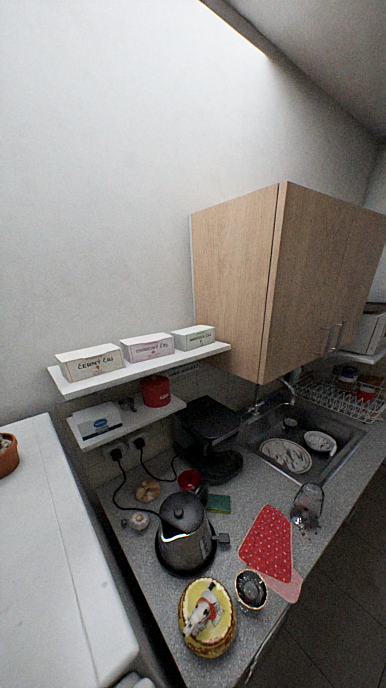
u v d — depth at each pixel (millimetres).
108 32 457
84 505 359
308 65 742
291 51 692
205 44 566
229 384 1159
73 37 431
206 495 720
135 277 669
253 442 1244
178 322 825
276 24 615
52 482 397
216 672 453
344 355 1182
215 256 671
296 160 891
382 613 1008
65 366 487
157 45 510
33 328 560
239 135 708
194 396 1024
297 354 782
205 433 748
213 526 714
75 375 508
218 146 680
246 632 501
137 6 469
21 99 420
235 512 753
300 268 603
